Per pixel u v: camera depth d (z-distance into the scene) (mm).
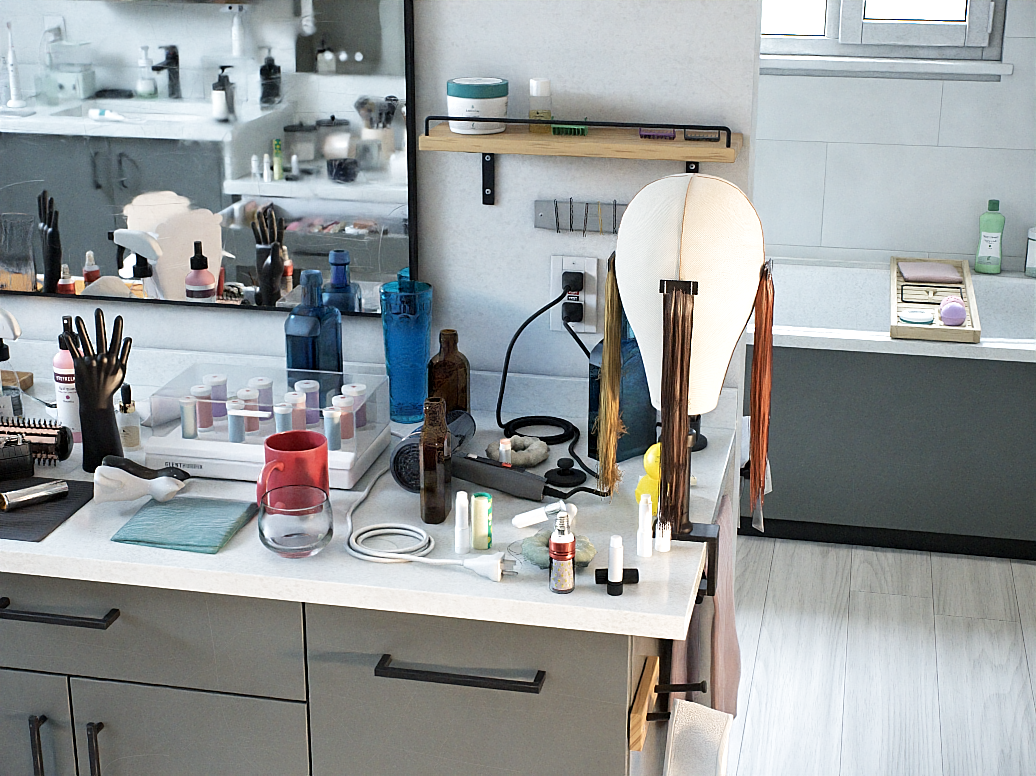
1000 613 3753
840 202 4575
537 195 2385
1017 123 4406
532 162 2371
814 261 4627
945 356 3866
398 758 1998
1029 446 3902
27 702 2093
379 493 2174
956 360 3875
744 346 2479
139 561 1967
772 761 3145
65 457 2258
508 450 2198
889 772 3108
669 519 1930
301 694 1999
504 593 1884
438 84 2365
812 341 3924
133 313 2588
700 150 2182
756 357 1932
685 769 1944
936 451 3955
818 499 4058
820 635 3647
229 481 2215
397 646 1948
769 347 1944
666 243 1840
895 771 3111
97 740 2062
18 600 2046
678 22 2264
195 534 2024
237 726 2034
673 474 1899
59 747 2104
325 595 1919
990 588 3879
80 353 2333
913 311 3959
